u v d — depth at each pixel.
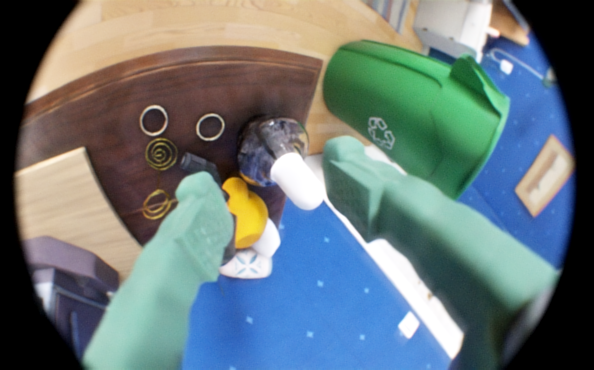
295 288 0.475
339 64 0.618
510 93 0.335
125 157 0.109
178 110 0.123
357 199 0.051
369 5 0.459
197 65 0.105
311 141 1.015
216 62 0.113
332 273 0.537
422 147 0.436
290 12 0.414
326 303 0.448
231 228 0.075
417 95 0.392
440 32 0.484
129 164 0.116
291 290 0.468
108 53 0.160
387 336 0.348
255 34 0.437
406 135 0.479
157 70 0.084
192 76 0.110
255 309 0.396
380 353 0.297
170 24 0.245
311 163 1.018
